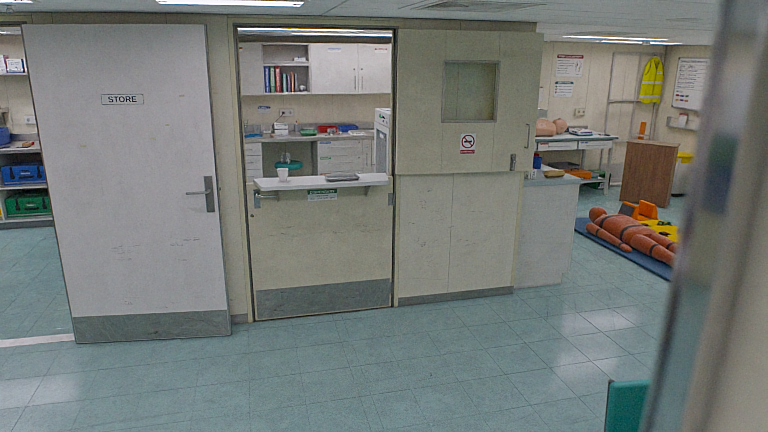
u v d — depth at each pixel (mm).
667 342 548
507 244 3967
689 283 514
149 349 3275
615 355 3256
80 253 3147
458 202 3763
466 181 3731
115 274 3216
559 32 4751
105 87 2898
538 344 3383
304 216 3514
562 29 4263
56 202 3039
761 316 476
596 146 6844
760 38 423
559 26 3888
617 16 2896
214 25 3041
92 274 3195
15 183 5440
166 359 3169
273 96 6308
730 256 483
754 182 464
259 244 3492
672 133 7454
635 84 7493
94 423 2595
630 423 1629
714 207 480
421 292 3900
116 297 3259
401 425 2624
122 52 2859
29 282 4210
